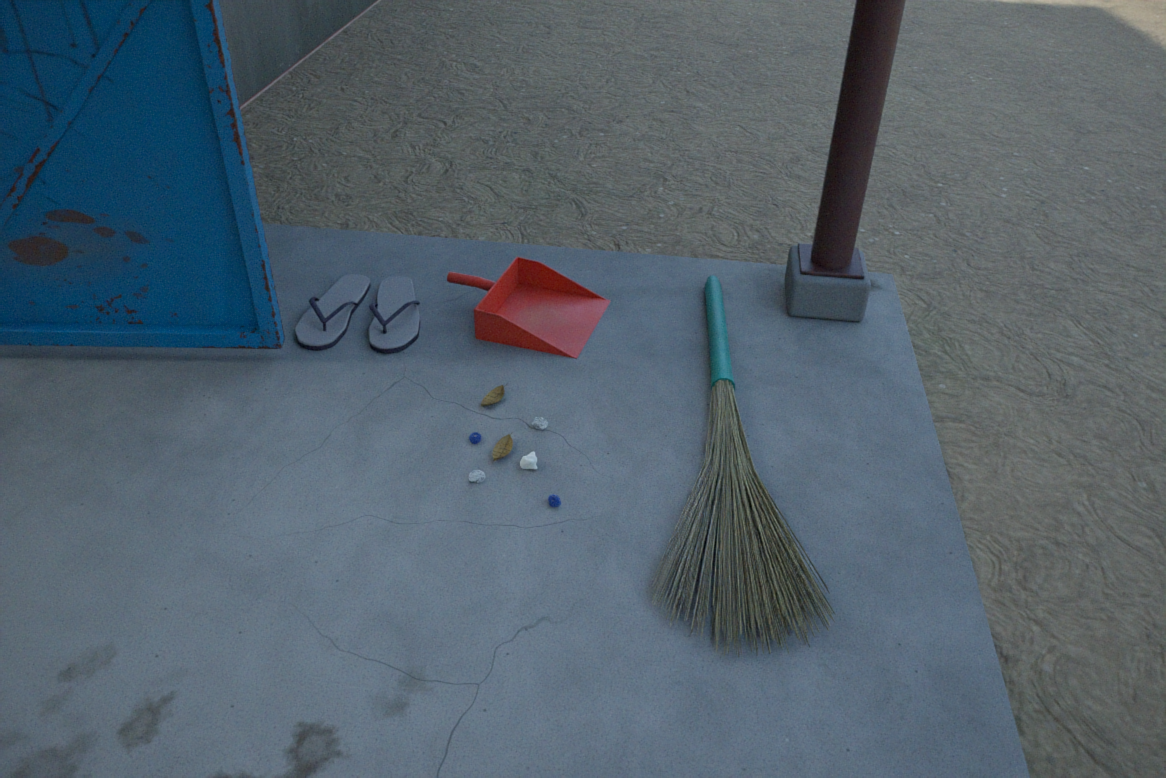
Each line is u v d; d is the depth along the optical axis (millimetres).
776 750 1065
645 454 1490
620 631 1201
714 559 1306
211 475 1431
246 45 2775
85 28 1368
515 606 1231
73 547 1302
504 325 1718
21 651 1157
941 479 1453
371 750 1056
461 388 1627
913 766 1051
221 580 1258
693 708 1109
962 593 1263
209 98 1430
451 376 1656
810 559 1309
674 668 1155
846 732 1086
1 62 1397
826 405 1605
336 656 1161
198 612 1213
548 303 1859
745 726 1090
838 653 1178
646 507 1390
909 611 1235
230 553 1299
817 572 1262
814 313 1823
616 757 1055
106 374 1642
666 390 1632
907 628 1212
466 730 1079
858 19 1555
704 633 1200
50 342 1656
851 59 1592
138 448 1479
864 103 1612
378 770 1036
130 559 1286
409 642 1180
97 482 1413
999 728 1093
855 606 1241
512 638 1188
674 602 1241
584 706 1108
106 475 1426
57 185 1512
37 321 1663
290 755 1049
